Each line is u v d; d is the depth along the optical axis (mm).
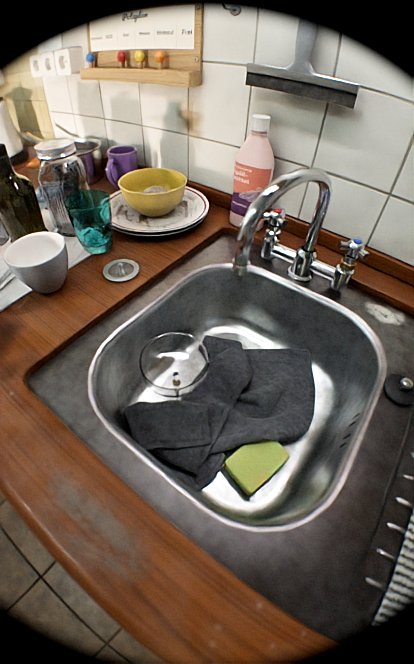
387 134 419
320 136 485
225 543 288
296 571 271
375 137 433
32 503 291
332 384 584
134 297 518
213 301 643
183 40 491
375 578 268
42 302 484
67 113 821
